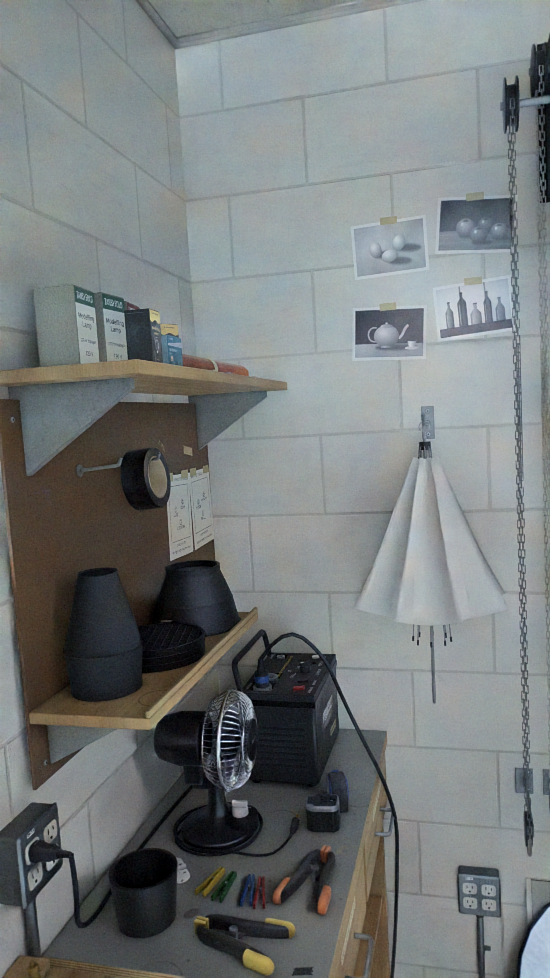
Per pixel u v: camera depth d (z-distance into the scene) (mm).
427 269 1686
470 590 1522
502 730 1770
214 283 1817
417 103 1653
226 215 1790
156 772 1541
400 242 1693
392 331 1721
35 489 1102
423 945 1884
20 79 1134
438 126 1648
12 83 1113
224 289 1812
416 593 1520
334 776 1476
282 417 1814
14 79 1119
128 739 1421
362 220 1712
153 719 1031
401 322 1714
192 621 1396
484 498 1717
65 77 1267
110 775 1346
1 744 1038
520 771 1765
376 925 1751
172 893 1155
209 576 1428
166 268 1679
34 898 1034
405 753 1836
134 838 1410
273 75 1724
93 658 1079
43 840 1035
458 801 1817
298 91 1714
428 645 1790
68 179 1266
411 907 1880
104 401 1036
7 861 1008
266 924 1117
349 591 1823
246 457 1849
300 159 1731
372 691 1839
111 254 1414
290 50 1708
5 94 1095
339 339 1757
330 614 1842
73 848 1214
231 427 1849
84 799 1253
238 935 1117
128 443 1413
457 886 1843
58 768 1139
